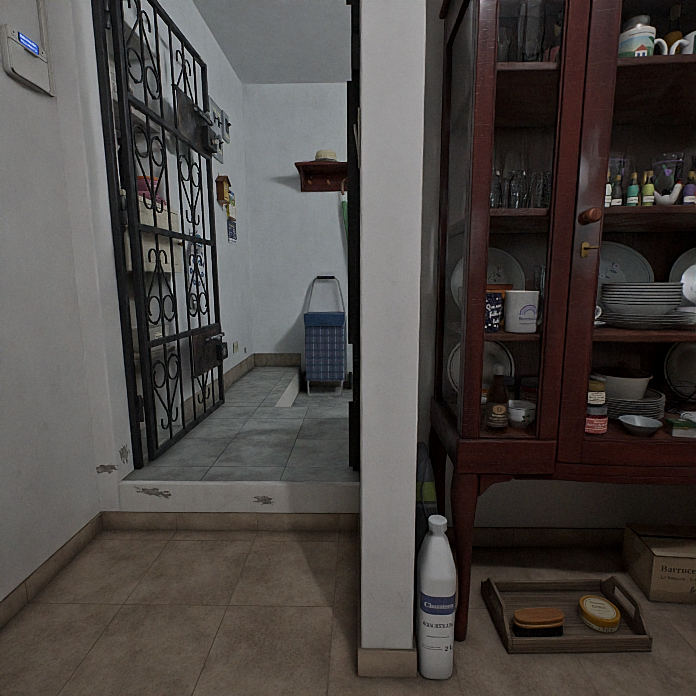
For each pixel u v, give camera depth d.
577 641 1.045
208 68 2.598
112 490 1.571
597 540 1.460
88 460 1.515
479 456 1.000
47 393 1.316
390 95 0.799
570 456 1.001
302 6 2.400
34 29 1.265
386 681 0.980
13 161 1.187
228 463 1.730
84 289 1.454
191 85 2.332
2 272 1.150
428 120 1.266
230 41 2.747
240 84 3.306
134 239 1.575
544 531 1.459
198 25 2.436
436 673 0.975
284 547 1.475
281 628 1.131
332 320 3.311
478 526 1.472
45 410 1.307
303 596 1.246
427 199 1.302
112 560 1.411
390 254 0.845
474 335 0.965
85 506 1.498
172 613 1.185
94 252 1.435
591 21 0.858
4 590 1.155
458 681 0.979
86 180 1.397
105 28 1.459
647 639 1.046
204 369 2.214
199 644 1.083
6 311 1.163
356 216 1.504
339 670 1.009
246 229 3.475
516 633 1.089
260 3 2.372
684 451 0.977
